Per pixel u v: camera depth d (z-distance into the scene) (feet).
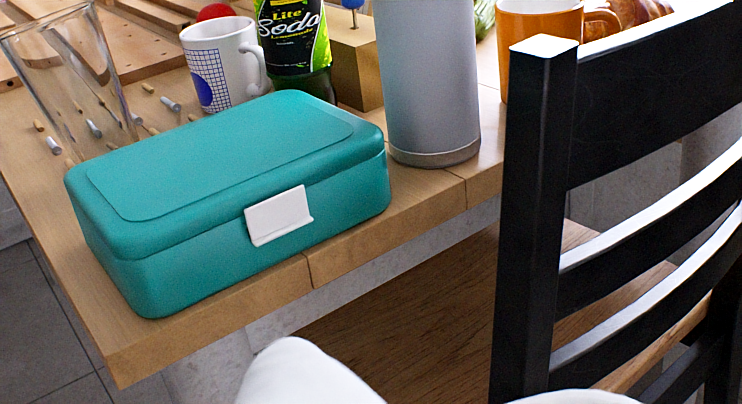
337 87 2.402
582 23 2.066
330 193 1.626
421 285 3.067
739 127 3.028
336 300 1.983
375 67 2.283
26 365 5.181
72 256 1.760
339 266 1.698
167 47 3.123
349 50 2.246
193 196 1.499
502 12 2.062
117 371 1.431
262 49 2.120
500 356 1.650
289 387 0.741
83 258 1.745
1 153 2.427
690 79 1.477
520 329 1.548
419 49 1.754
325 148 1.634
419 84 1.801
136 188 1.567
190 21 3.690
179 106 2.545
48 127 2.589
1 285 6.192
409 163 1.936
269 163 1.593
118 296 1.583
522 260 1.451
